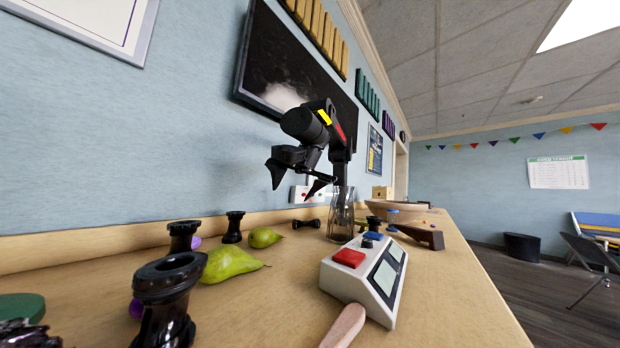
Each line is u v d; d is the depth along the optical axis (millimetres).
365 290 156
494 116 2120
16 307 127
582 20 951
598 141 1786
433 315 161
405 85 1601
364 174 1198
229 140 416
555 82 1454
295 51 522
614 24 963
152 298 97
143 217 293
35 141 214
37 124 215
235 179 428
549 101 1739
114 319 138
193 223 234
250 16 396
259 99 415
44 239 208
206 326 136
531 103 1792
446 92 1677
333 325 129
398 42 1147
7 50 200
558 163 1937
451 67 1347
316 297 179
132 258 246
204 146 371
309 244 347
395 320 146
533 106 1848
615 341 824
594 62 1228
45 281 182
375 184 1415
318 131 240
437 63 1312
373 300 150
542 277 1468
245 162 450
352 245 256
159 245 294
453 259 306
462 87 1587
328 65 801
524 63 1268
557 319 956
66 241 220
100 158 256
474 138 2515
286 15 576
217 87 393
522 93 1631
